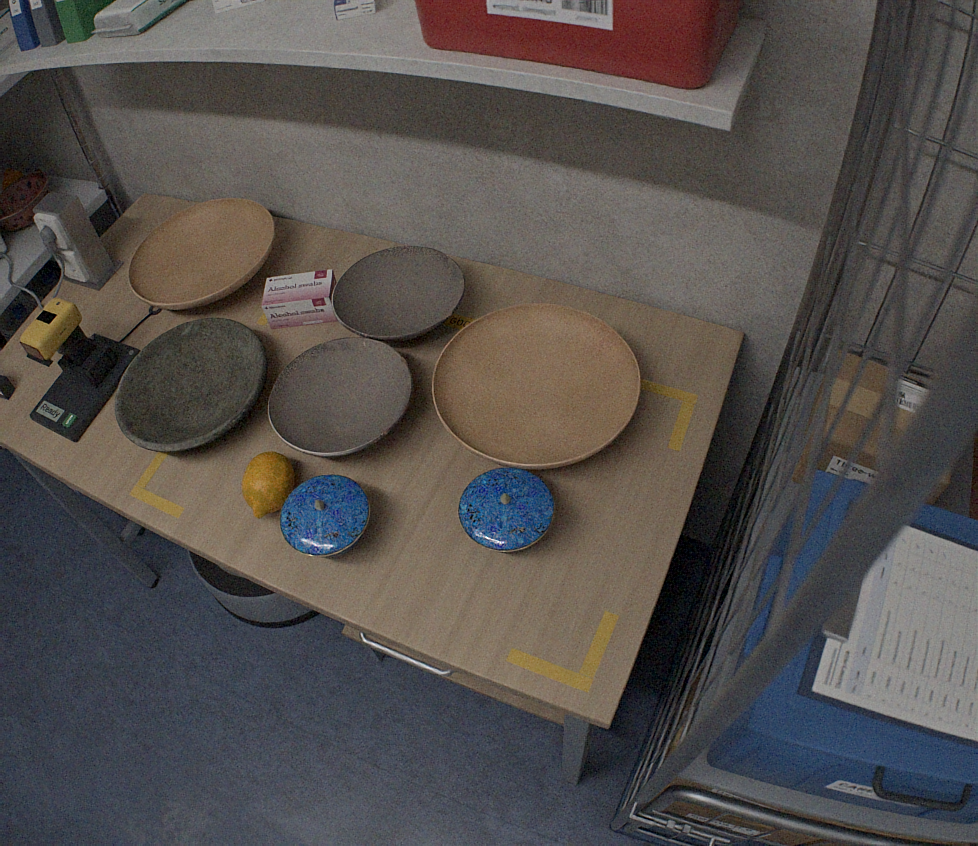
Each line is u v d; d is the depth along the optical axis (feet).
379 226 4.479
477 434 3.457
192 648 5.957
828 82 2.621
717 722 1.659
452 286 3.998
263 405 3.811
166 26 2.905
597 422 3.469
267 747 5.451
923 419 0.671
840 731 1.989
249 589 5.626
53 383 3.940
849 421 2.994
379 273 4.120
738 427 4.625
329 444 3.518
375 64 2.463
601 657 2.958
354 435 3.610
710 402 3.657
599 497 3.389
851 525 0.867
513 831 5.017
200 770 5.330
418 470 3.528
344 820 5.103
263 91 3.887
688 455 3.488
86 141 4.621
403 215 4.317
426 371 3.873
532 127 3.449
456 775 5.289
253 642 5.979
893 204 2.927
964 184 2.659
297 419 3.596
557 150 3.505
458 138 3.682
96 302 4.408
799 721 2.024
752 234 3.424
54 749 5.372
